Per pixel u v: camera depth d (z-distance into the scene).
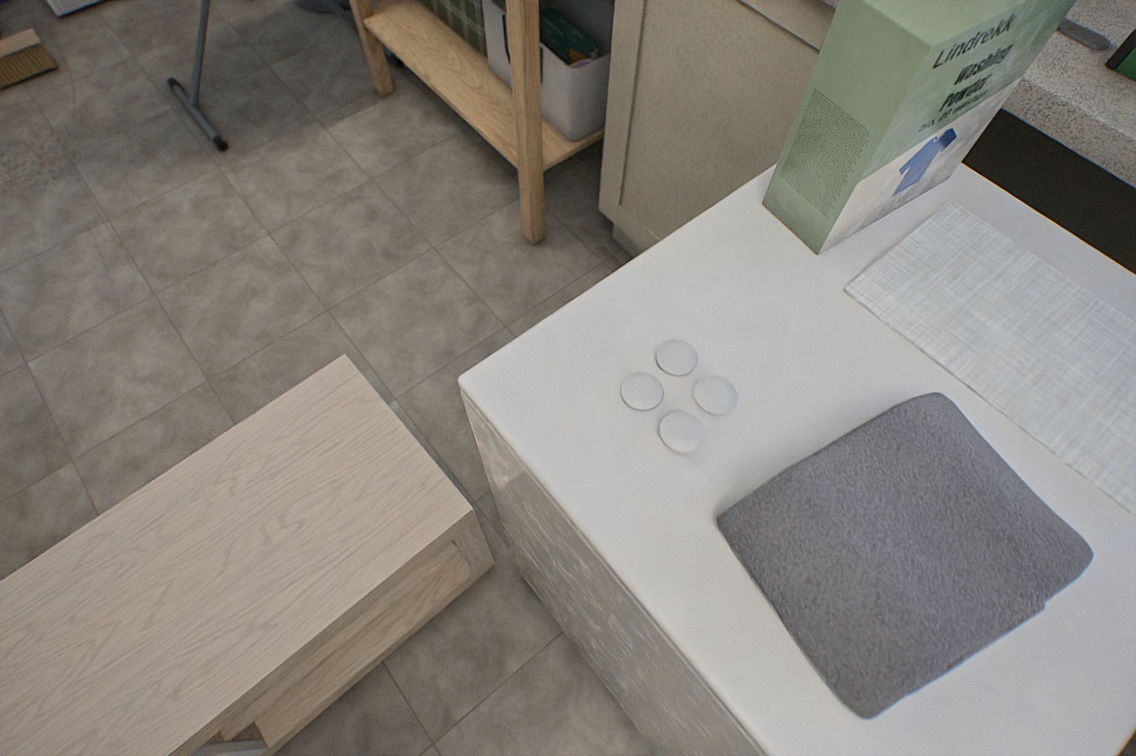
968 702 0.449
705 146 1.163
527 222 1.666
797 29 0.876
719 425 0.551
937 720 0.444
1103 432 0.541
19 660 0.875
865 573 0.439
